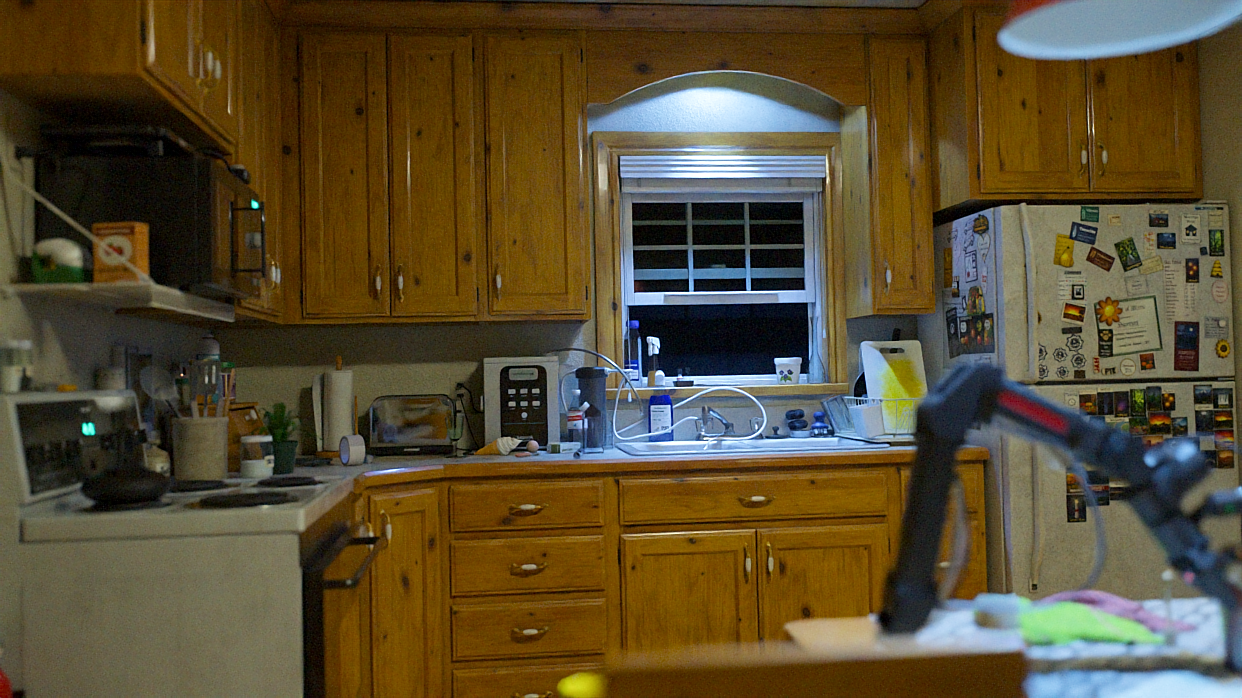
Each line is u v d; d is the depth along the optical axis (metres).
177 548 2.144
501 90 3.697
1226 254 3.524
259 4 3.234
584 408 3.656
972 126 3.590
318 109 3.626
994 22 3.588
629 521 3.407
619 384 4.033
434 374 3.969
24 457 2.138
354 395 3.935
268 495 2.396
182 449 2.904
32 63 2.141
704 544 3.427
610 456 3.502
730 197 4.192
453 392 3.970
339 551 2.406
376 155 3.643
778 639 3.445
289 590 2.166
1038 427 1.502
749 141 4.109
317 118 3.624
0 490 2.110
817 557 3.476
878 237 3.837
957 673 0.837
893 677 0.832
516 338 4.007
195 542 2.149
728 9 3.768
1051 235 3.457
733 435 3.978
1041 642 1.652
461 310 3.660
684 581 3.425
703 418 3.832
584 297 3.715
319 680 2.171
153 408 3.089
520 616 3.356
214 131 2.754
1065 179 3.601
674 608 3.419
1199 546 1.514
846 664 0.828
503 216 3.685
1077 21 1.603
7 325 2.256
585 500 3.389
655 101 4.092
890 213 3.841
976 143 3.590
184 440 2.902
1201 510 1.512
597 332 4.021
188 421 2.898
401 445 3.741
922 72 3.870
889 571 1.535
